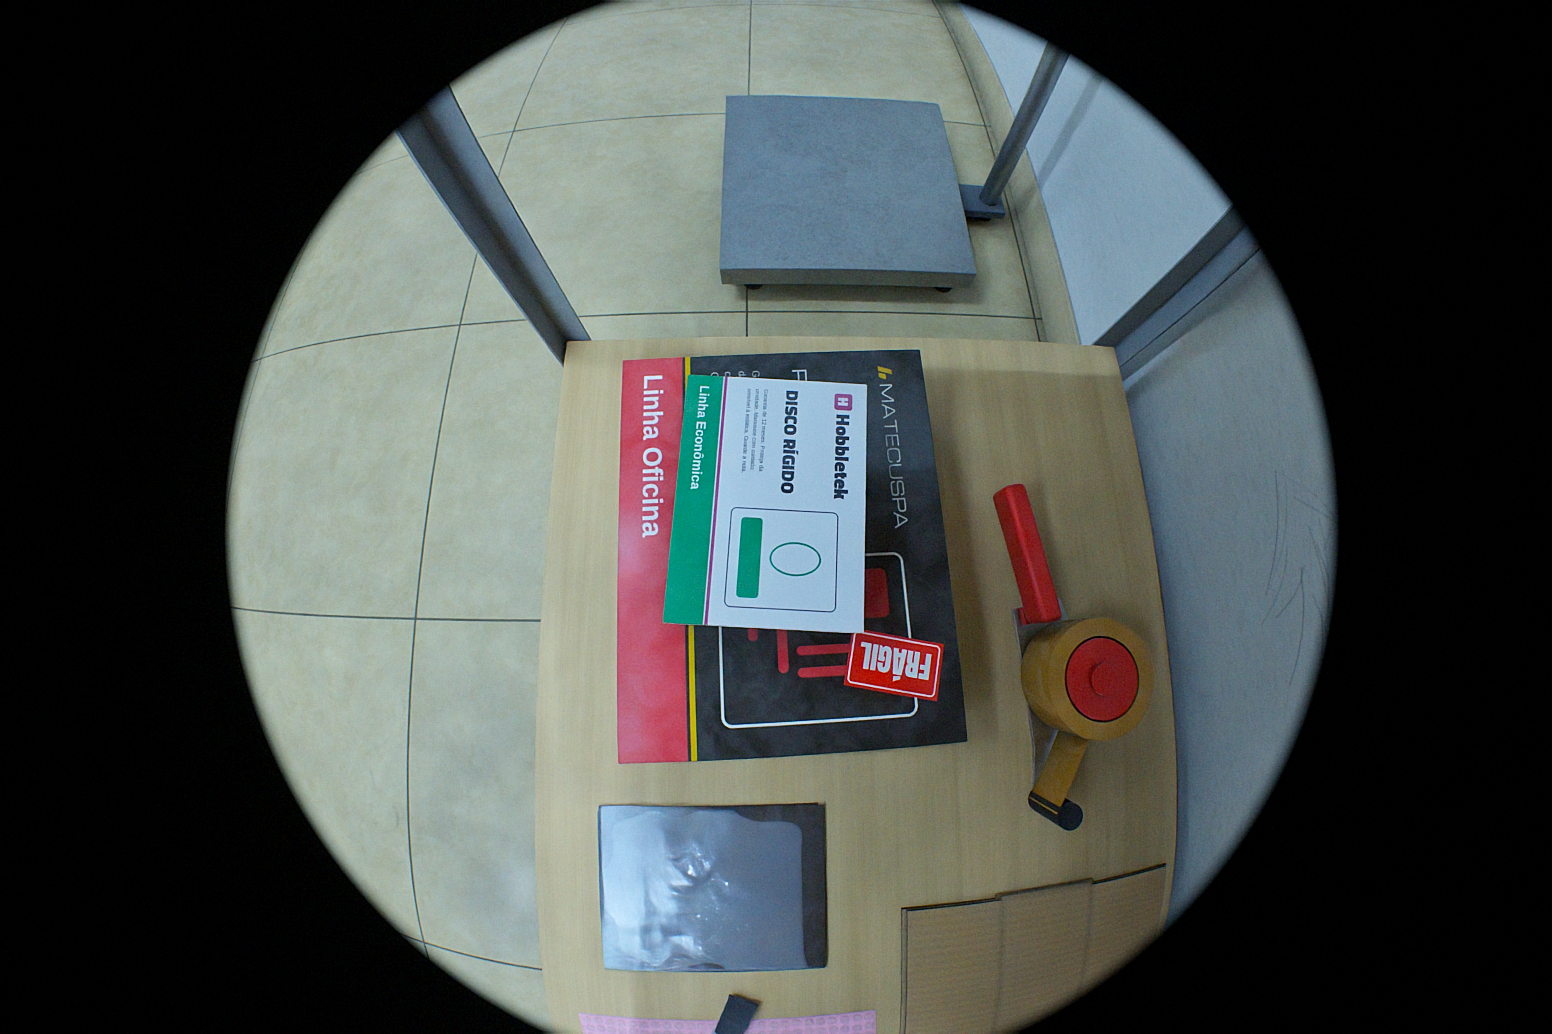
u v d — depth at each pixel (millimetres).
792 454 357
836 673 378
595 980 381
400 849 536
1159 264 475
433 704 579
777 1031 373
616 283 714
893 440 421
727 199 671
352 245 733
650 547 396
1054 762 415
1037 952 387
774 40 858
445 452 651
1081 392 516
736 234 657
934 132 715
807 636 383
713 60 838
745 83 821
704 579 336
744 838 410
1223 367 407
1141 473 498
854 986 387
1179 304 429
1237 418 396
